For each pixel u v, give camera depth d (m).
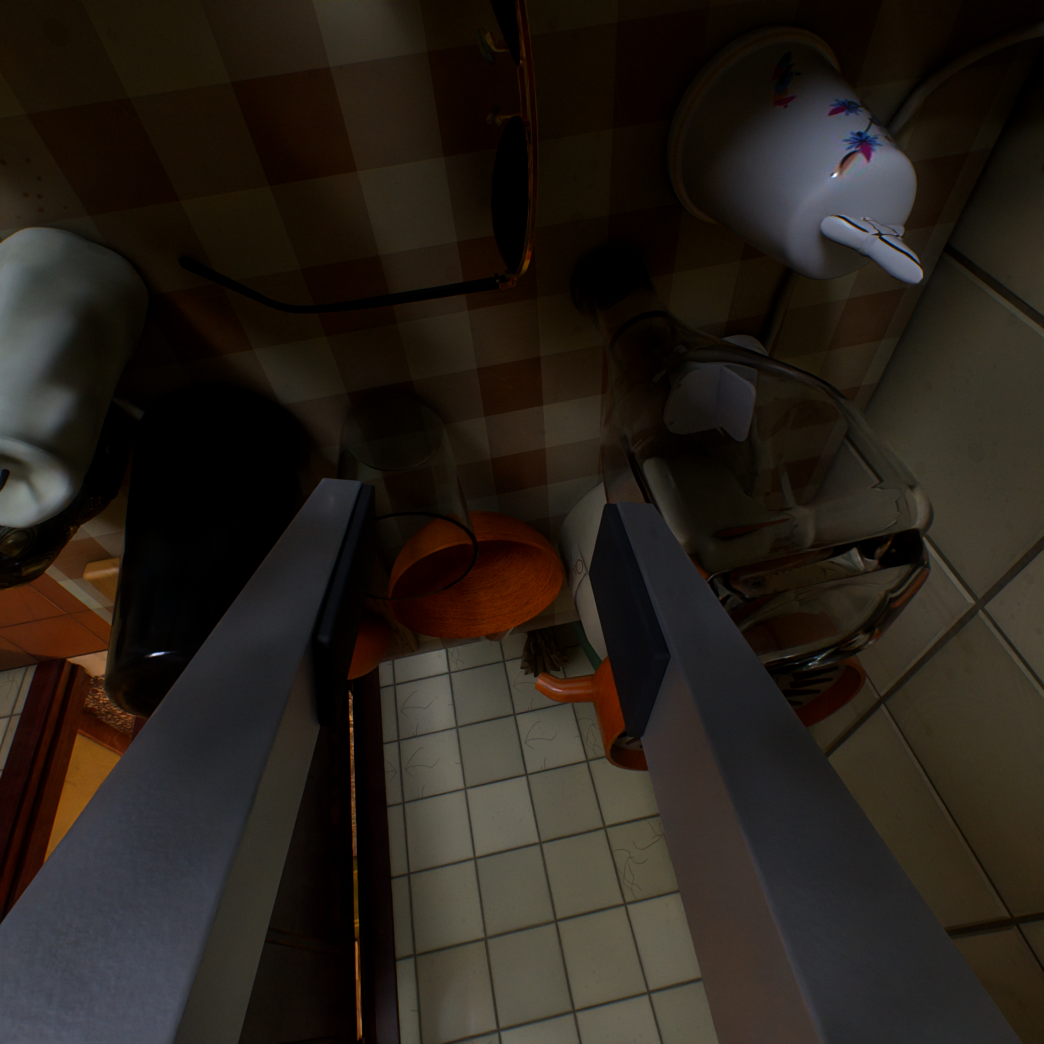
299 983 0.981
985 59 0.265
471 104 0.240
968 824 0.415
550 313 0.320
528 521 0.451
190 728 0.051
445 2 0.215
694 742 0.059
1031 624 0.334
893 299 0.358
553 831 1.385
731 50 0.238
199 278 0.271
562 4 0.222
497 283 0.261
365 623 0.472
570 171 0.267
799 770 0.055
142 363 0.296
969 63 0.255
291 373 0.317
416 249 0.280
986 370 0.330
